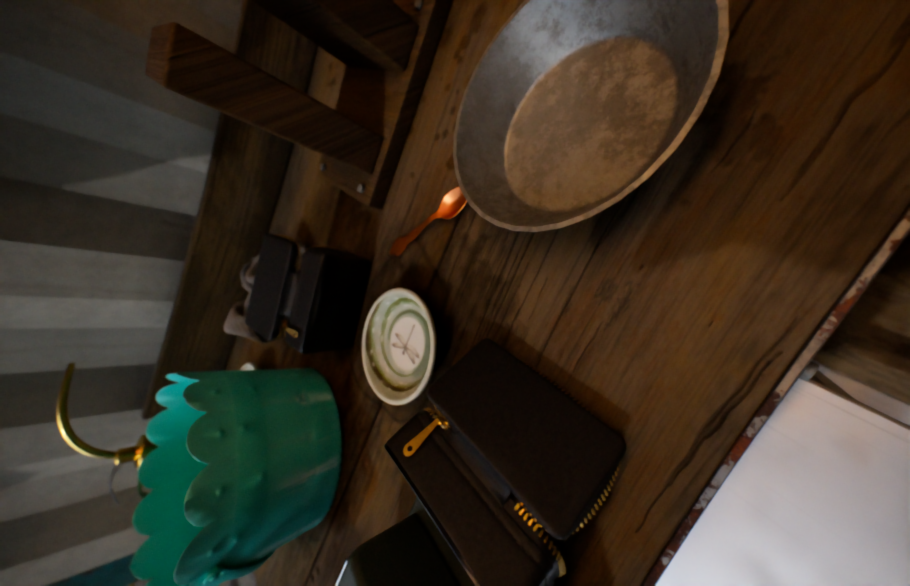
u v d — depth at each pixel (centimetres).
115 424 58.1
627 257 18.8
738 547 23.8
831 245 14.1
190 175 52.7
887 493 20.2
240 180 51.4
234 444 28.5
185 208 53.9
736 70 16.8
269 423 31.1
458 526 16.5
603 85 20.8
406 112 32.8
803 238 14.6
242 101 25.4
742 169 16.1
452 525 16.6
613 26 20.4
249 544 28.6
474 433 18.4
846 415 21.4
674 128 17.1
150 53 28.4
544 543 15.6
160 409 58.5
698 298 16.6
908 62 13.5
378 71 35.5
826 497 21.5
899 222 13.3
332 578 33.3
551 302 21.4
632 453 17.7
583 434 17.5
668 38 18.3
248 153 50.6
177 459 38.8
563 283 21.0
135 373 59.0
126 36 41.5
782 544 22.5
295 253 32.3
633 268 18.6
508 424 18.5
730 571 23.9
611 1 19.4
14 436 50.7
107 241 48.2
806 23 15.5
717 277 16.2
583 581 18.7
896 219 13.3
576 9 20.6
